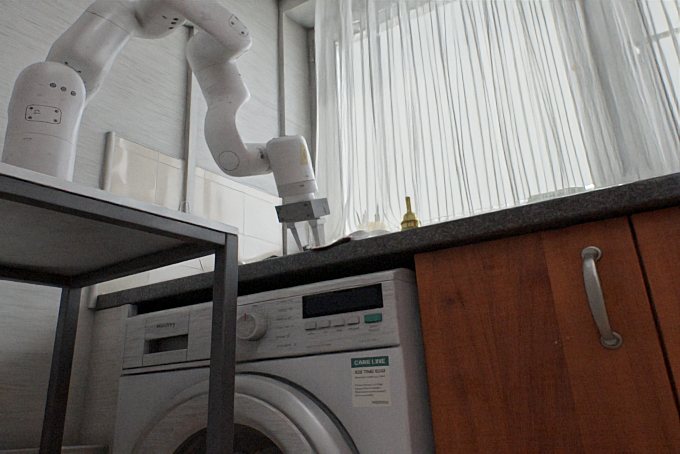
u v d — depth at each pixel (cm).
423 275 92.7
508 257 86.1
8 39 134.0
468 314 86.9
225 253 89.2
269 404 91.3
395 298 89.7
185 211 159.0
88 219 82.7
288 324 98.9
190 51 118.4
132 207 79.0
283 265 105.8
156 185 154.8
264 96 204.2
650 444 70.2
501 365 82.2
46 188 70.8
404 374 85.9
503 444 79.0
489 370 82.8
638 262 76.7
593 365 75.9
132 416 113.0
